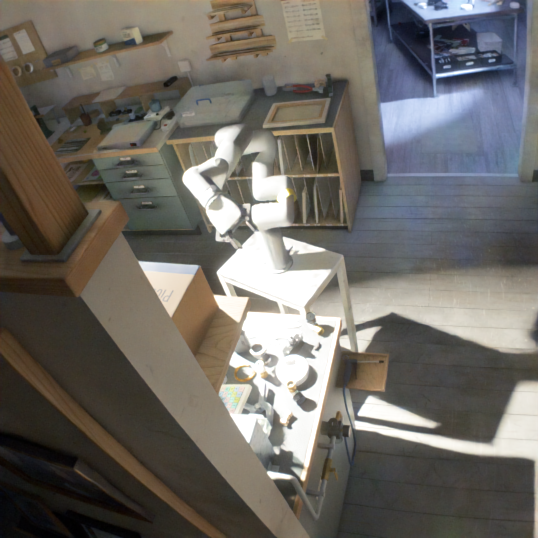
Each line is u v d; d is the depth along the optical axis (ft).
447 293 9.498
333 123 9.374
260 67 11.021
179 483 3.175
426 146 13.225
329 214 11.628
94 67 12.026
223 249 12.039
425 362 8.526
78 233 1.613
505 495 6.530
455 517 6.514
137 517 3.819
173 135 10.597
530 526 6.094
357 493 7.159
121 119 12.140
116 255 1.791
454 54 15.232
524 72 15.456
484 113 13.952
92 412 2.518
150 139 10.779
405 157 13.115
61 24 11.181
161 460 2.849
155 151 10.494
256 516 3.358
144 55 11.451
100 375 2.085
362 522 6.816
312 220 11.610
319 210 11.582
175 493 3.453
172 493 3.378
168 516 3.799
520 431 7.163
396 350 8.855
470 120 13.786
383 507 6.903
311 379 5.411
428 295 9.577
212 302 3.111
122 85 12.289
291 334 5.904
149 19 10.655
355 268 10.567
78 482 3.531
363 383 5.956
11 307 1.834
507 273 9.477
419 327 9.092
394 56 18.350
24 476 4.185
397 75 16.995
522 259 9.633
